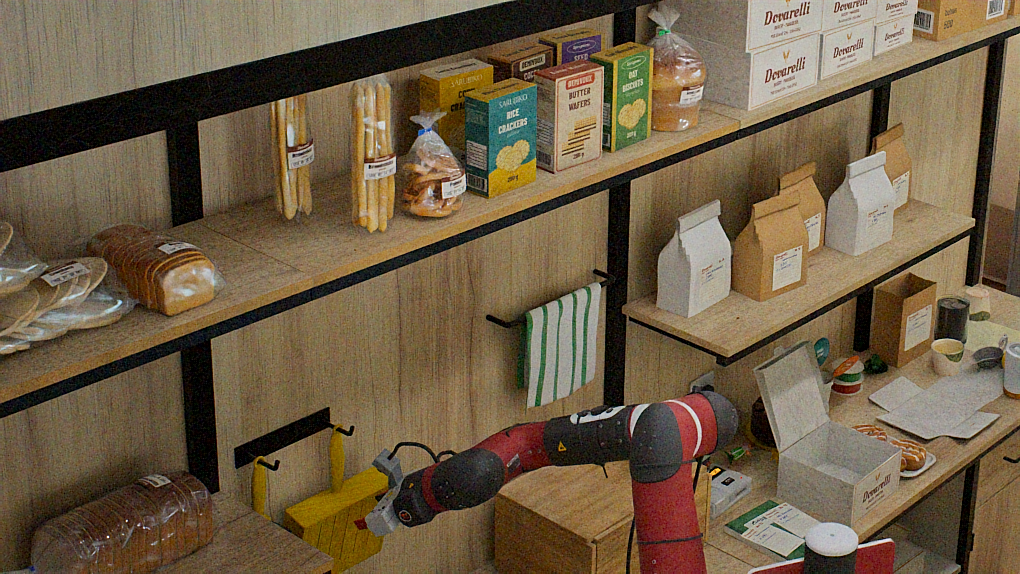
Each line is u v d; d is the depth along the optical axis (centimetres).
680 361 382.9
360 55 181.9
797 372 382.2
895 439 400.4
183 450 274.4
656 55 312.7
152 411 267.5
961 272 486.7
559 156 290.0
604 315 355.9
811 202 382.4
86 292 223.0
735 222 386.9
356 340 299.6
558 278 340.6
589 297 339.7
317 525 292.5
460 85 284.5
